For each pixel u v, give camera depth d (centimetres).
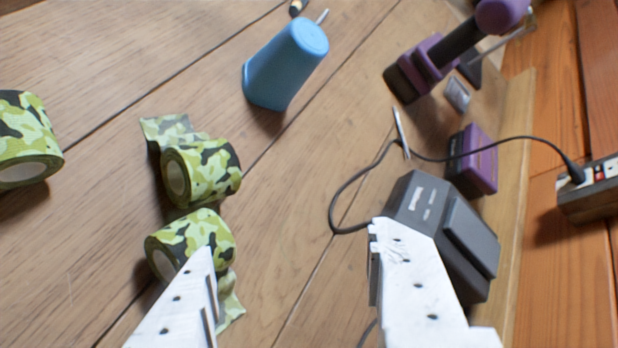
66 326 27.4
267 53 42.6
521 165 69.8
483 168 62.3
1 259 26.5
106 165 33.2
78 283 28.8
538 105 85.5
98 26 37.6
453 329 6.0
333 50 59.8
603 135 59.6
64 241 29.3
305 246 42.7
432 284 8.6
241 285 36.6
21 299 26.4
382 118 60.8
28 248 27.7
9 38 32.2
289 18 56.2
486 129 82.8
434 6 91.4
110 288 30.0
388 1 77.6
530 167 71.1
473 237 49.5
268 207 41.7
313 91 53.3
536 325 46.8
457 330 6.0
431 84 62.0
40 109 27.4
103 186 32.5
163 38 41.7
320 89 56.0
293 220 43.1
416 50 59.7
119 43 38.3
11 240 27.3
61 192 30.4
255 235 39.5
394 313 7.7
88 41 36.4
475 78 86.0
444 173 64.9
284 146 46.4
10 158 24.4
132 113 36.4
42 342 26.2
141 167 35.0
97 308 28.9
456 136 68.4
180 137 36.0
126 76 37.5
